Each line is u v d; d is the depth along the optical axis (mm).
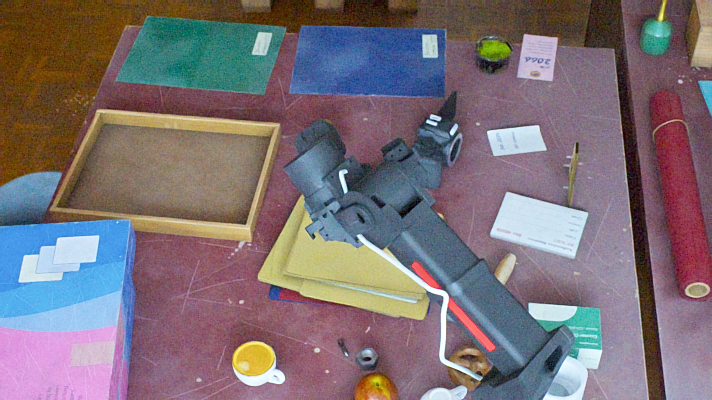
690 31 2048
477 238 1766
